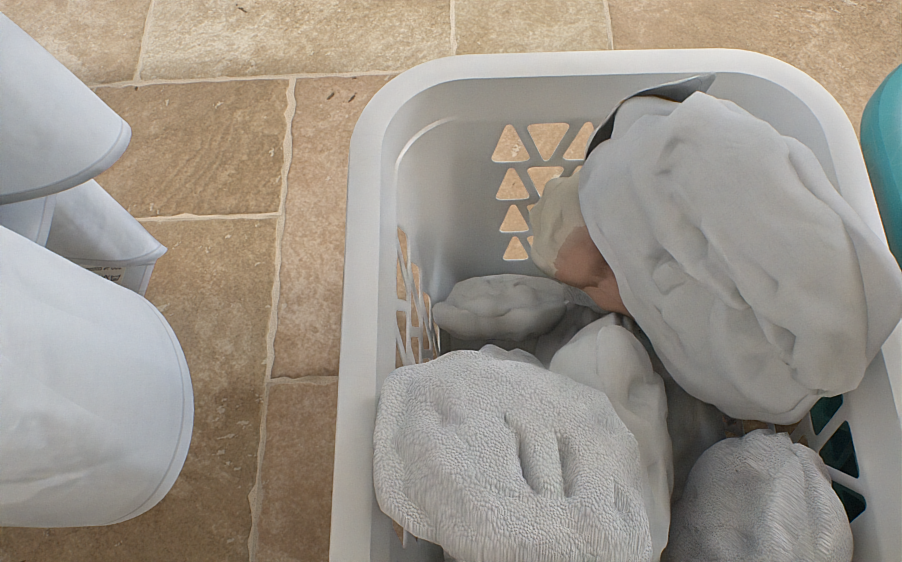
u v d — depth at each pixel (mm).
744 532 437
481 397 358
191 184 784
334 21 871
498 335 586
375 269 421
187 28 869
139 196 778
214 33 866
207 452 672
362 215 433
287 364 704
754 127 367
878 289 357
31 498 307
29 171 356
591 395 407
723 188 374
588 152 518
